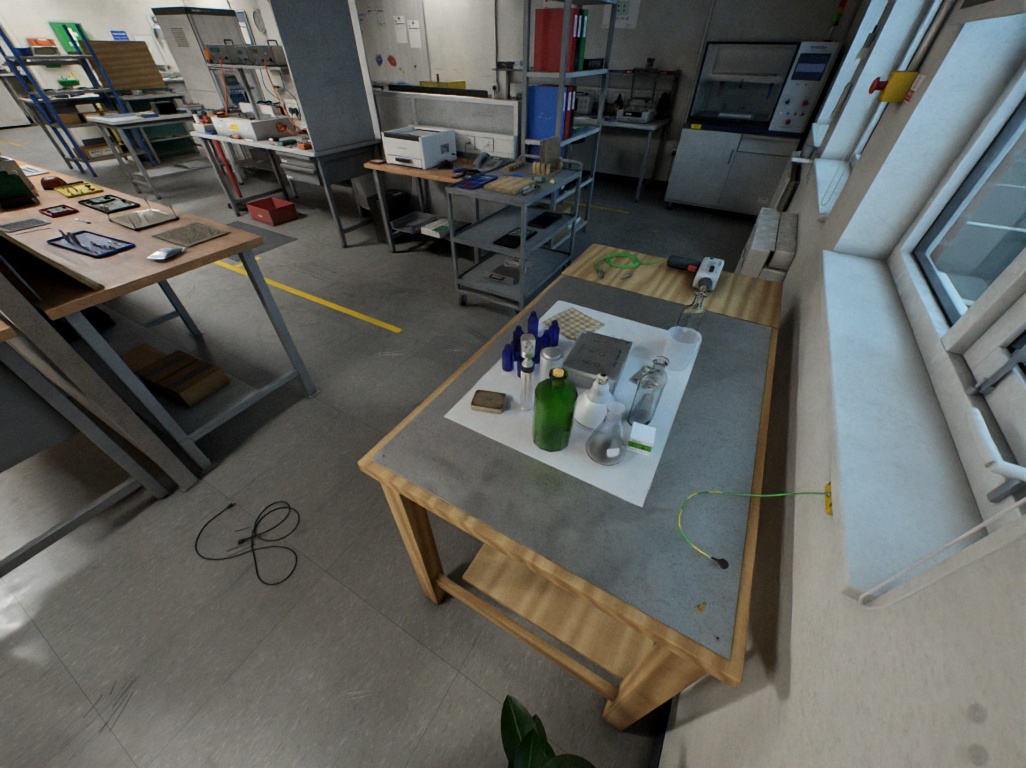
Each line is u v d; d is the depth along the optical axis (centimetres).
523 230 222.9
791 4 373.4
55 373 150.3
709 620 59.1
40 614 130.0
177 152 645.9
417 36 563.1
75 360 122.4
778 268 191.2
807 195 220.8
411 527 95.9
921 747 33.3
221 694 114.5
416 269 330.6
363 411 202.9
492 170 267.8
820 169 204.9
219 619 129.4
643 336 116.6
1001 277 67.1
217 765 103.3
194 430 164.6
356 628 127.7
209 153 384.2
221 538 150.4
